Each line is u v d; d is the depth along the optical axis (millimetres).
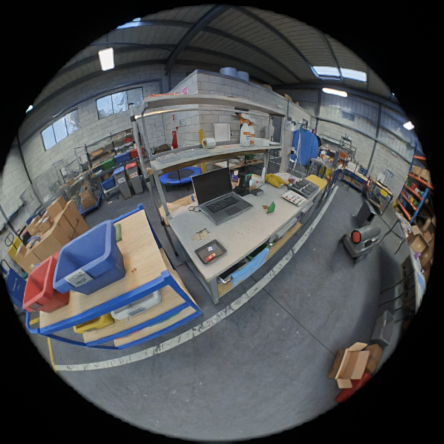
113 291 312
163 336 797
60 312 170
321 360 434
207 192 871
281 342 707
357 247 1048
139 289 322
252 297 1082
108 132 3044
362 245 1024
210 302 1070
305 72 2287
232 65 3150
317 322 753
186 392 389
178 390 396
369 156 2817
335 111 3222
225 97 442
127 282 345
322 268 1188
